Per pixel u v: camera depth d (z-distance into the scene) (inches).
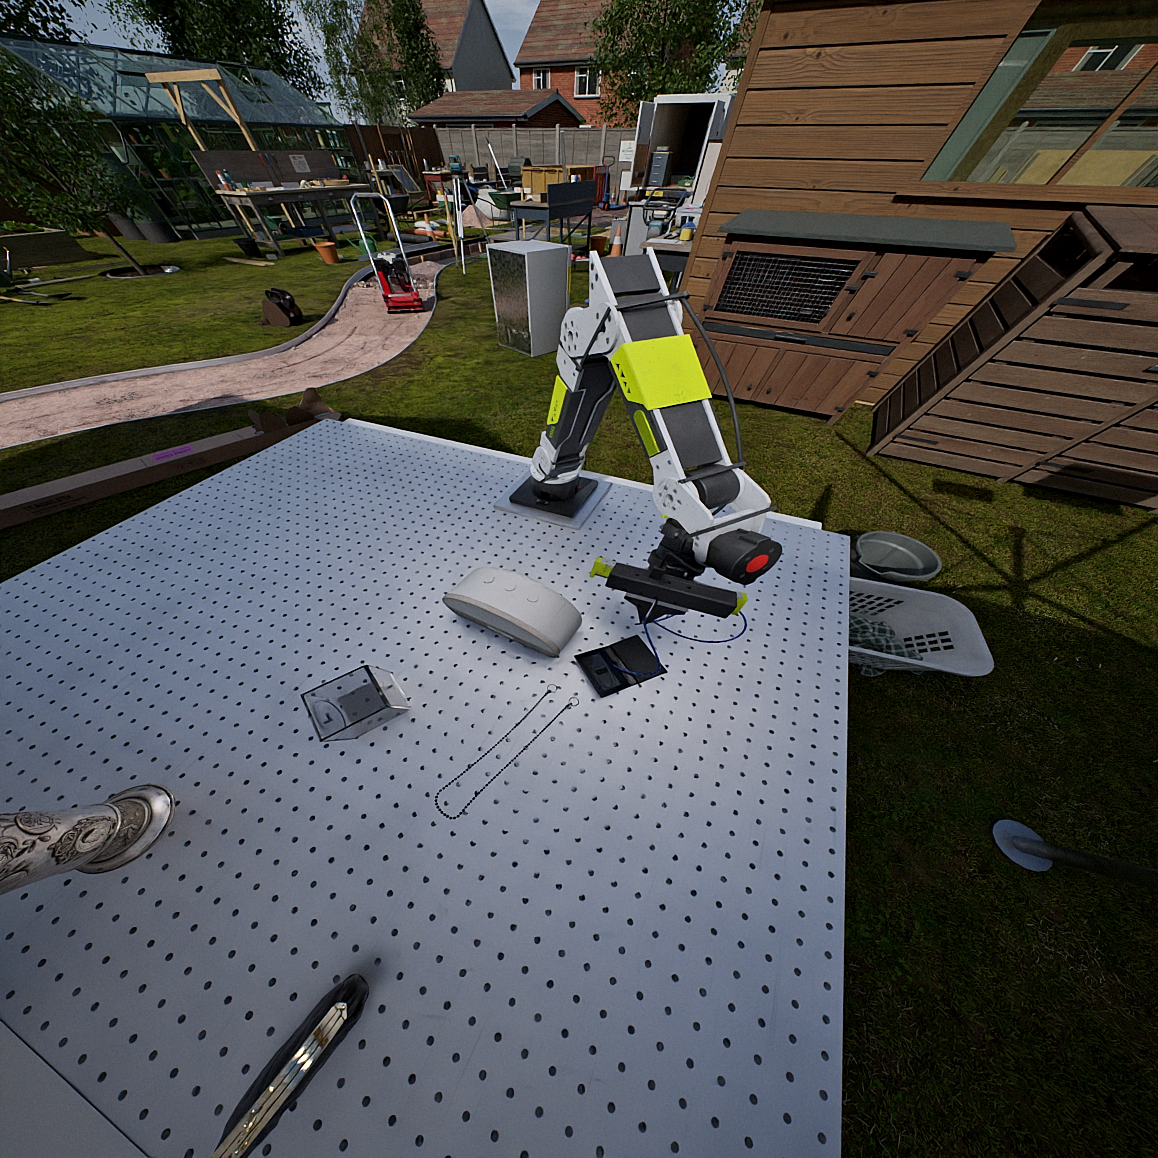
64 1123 10.16
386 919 13.31
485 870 14.24
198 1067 11.15
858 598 53.43
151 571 23.99
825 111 66.39
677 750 17.12
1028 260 68.98
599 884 13.99
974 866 37.62
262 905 13.53
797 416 100.63
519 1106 10.74
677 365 12.14
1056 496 77.91
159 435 91.02
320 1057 10.04
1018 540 69.22
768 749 17.40
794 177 74.51
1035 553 67.03
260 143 355.04
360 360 129.44
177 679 19.19
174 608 22.11
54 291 177.65
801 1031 11.70
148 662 19.83
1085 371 63.29
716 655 20.35
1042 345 59.64
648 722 17.95
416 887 13.89
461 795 15.87
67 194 169.06
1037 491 79.27
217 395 110.60
